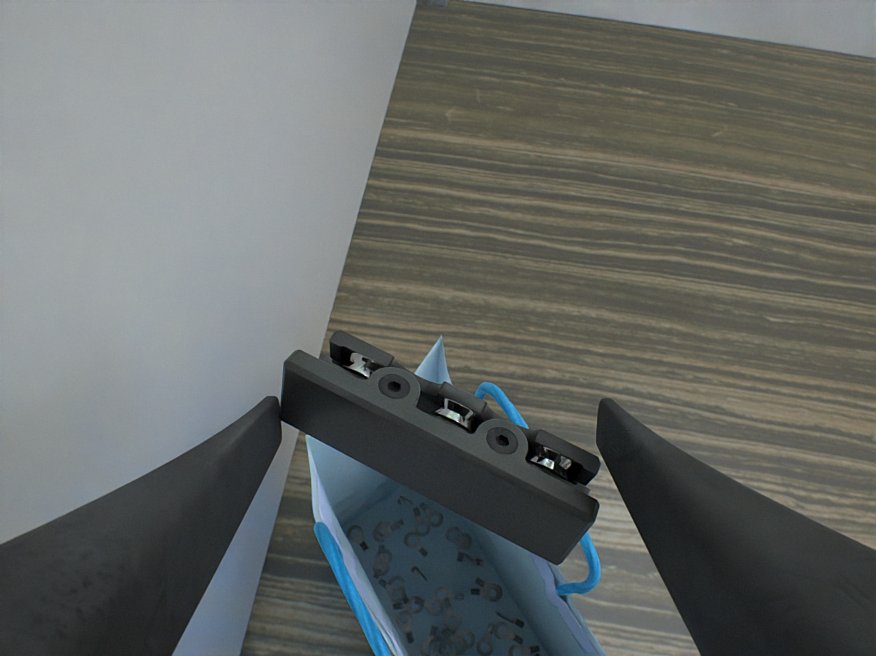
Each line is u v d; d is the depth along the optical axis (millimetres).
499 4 797
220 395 324
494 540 394
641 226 625
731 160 677
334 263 546
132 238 219
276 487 460
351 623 436
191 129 250
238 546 389
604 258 603
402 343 548
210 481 106
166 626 87
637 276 594
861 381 548
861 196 660
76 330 194
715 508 92
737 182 661
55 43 165
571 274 592
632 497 124
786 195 655
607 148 677
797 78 753
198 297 281
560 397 529
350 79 505
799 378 547
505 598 448
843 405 536
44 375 182
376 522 471
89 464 212
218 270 299
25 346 172
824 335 571
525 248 605
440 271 588
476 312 567
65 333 189
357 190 598
